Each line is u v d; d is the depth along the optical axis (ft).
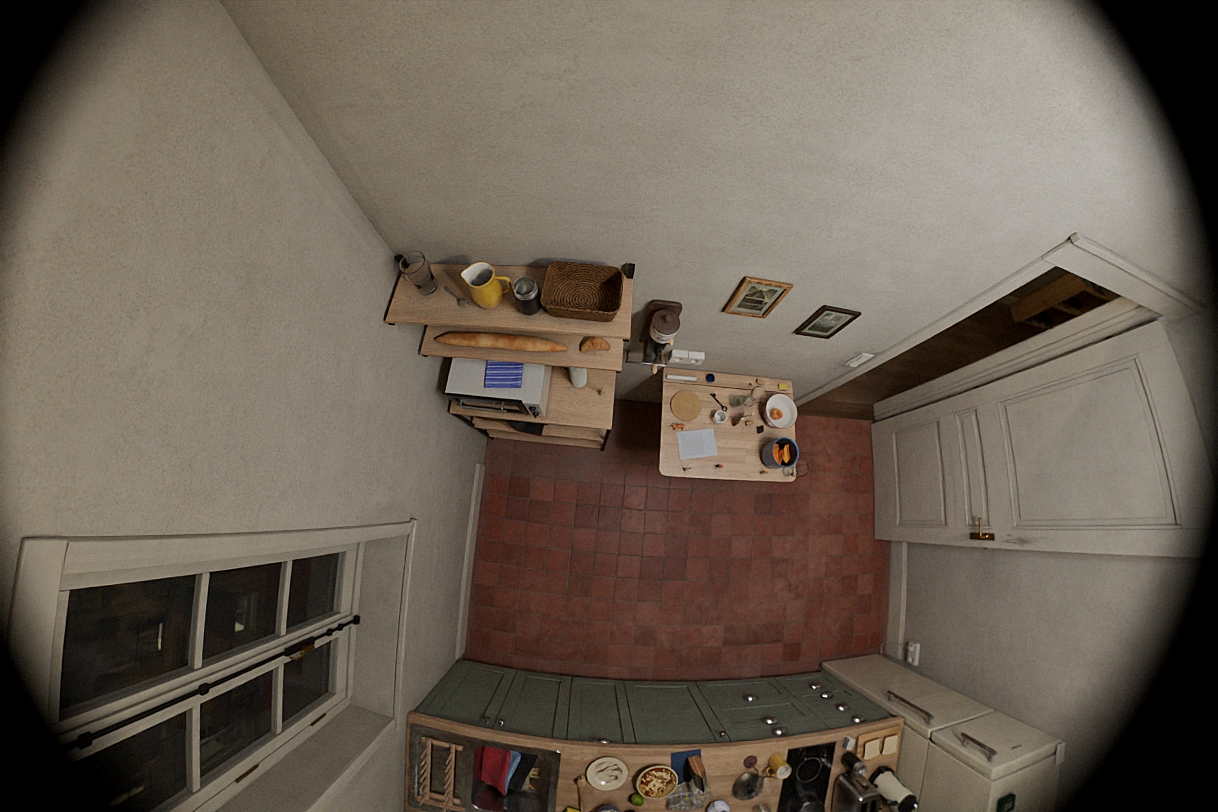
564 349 4.630
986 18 0.931
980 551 5.026
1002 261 2.460
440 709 4.698
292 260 2.337
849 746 3.847
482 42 1.631
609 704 5.610
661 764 4.039
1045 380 3.833
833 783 3.730
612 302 3.753
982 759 2.538
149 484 1.313
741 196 2.651
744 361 5.911
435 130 2.259
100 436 1.051
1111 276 1.986
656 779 3.845
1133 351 2.463
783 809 3.633
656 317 4.364
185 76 1.113
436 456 5.686
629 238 3.375
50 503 0.799
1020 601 3.914
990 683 3.923
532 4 1.419
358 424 3.524
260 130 1.724
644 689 6.252
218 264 1.683
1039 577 3.695
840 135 1.903
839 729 4.119
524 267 3.911
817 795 3.670
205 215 1.514
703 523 7.990
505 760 4.281
